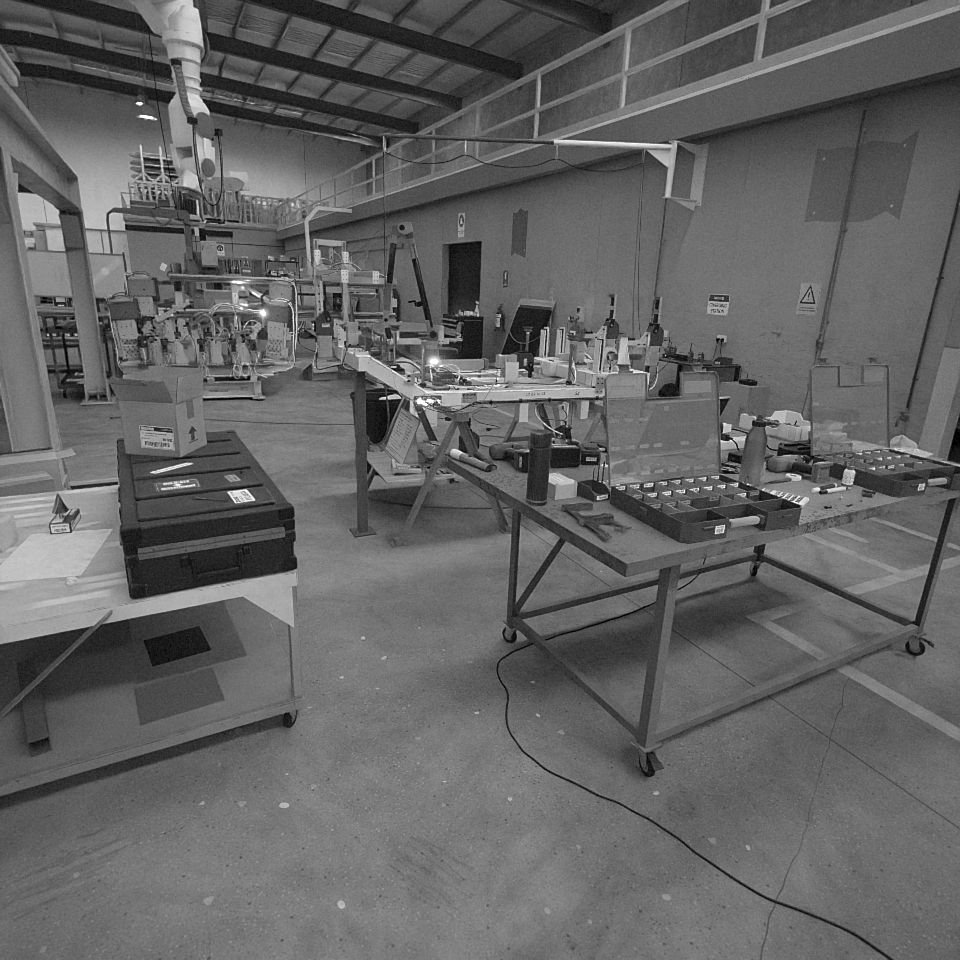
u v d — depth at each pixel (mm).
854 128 5393
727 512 1851
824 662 2430
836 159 5560
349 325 3659
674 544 1702
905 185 5077
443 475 3775
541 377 4372
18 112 3936
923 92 4894
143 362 7273
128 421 2290
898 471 2392
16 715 1953
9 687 2081
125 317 7242
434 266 13763
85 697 2048
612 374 1970
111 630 2434
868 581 3487
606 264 8530
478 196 11613
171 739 1912
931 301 4993
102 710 1991
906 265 5132
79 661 2234
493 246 11297
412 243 3775
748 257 6485
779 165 6063
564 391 3906
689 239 7171
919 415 5160
